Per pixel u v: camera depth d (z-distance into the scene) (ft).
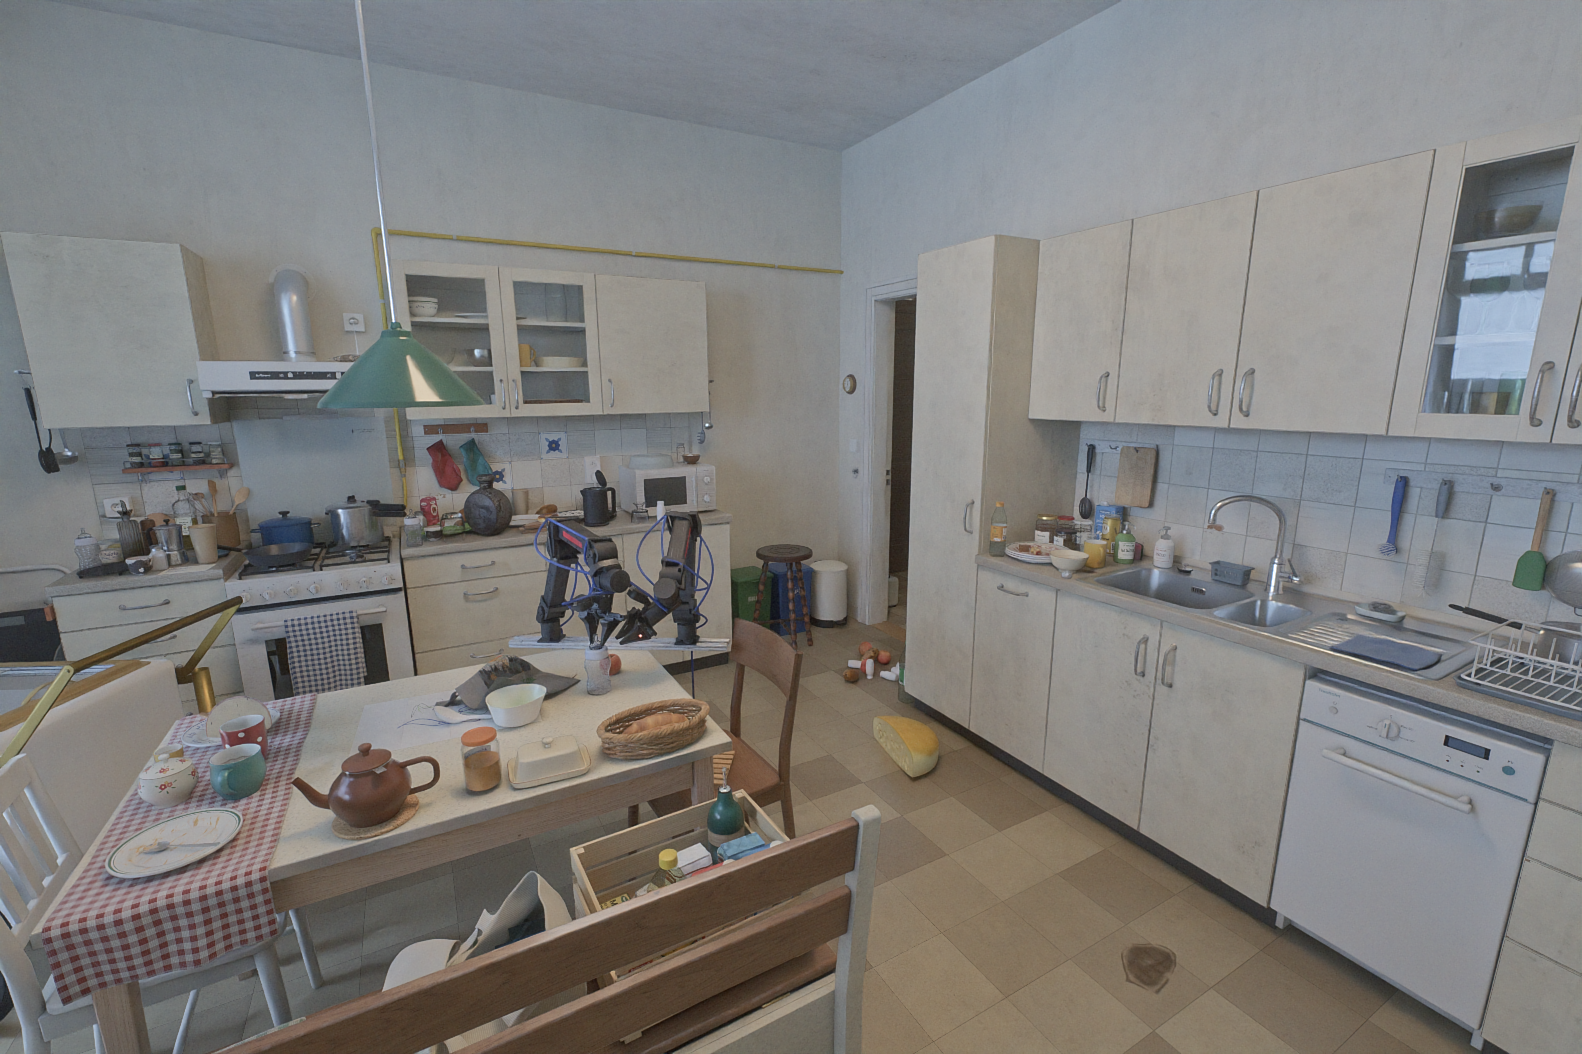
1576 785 4.540
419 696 6.081
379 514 10.250
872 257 13.579
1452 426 5.478
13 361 8.831
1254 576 7.901
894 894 7.059
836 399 15.102
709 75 10.603
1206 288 7.024
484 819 4.459
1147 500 8.809
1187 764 6.925
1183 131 8.119
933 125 11.722
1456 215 5.336
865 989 5.947
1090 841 7.858
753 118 12.315
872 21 9.061
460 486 11.669
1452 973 5.231
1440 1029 5.534
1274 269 6.465
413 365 4.681
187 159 9.301
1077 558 8.422
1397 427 5.784
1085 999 5.834
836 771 9.326
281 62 9.598
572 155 11.637
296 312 9.675
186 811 4.432
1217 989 5.920
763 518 14.727
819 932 3.944
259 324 9.990
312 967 5.916
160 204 9.249
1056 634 8.207
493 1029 3.537
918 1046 5.429
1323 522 7.265
